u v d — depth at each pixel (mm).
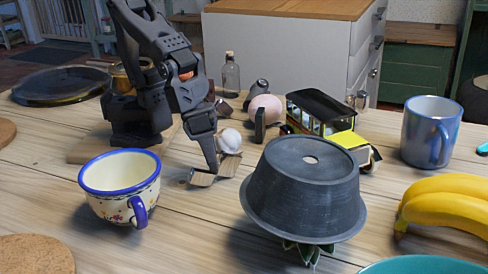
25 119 870
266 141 744
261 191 452
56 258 496
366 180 627
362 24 1541
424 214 455
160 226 556
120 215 524
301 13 1511
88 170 558
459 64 2134
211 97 886
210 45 1741
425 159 633
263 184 450
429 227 532
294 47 1582
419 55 2303
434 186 478
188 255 507
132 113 710
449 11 2482
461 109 617
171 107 591
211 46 1741
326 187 420
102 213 525
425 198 457
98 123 801
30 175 680
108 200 510
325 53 1539
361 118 807
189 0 3225
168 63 571
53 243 519
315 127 674
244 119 825
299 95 687
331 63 1546
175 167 682
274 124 724
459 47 2212
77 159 698
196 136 588
